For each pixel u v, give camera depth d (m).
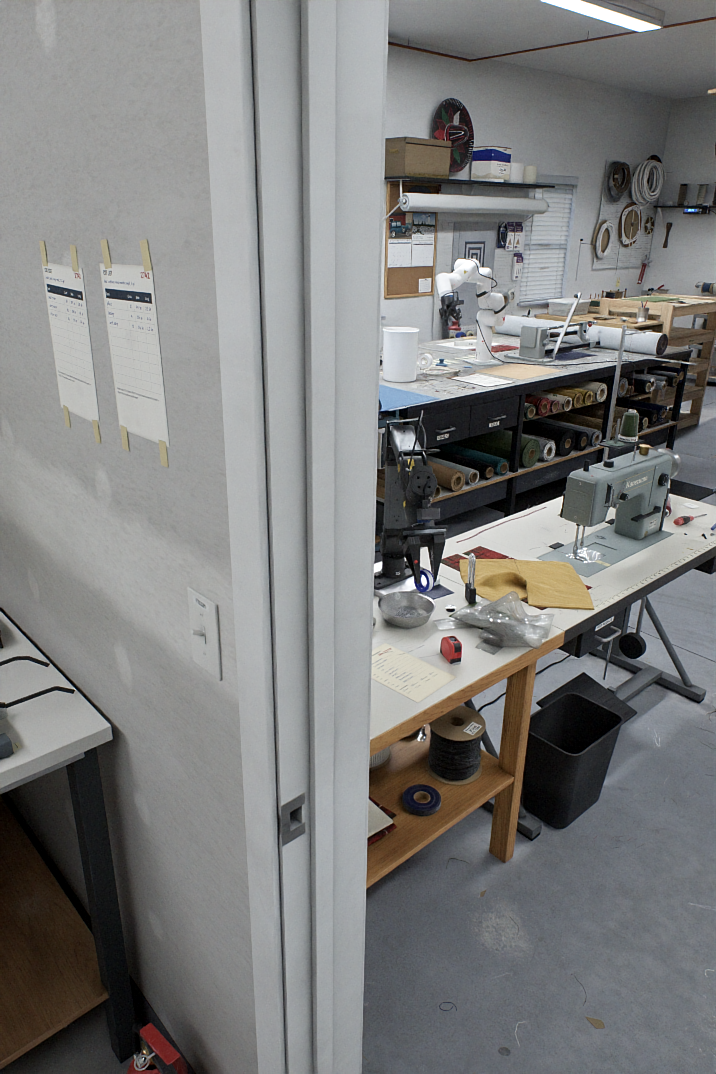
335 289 0.793
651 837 2.308
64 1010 1.555
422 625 1.943
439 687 1.685
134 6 0.781
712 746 2.715
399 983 1.855
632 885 2.140
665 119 8.624
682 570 2.327
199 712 1.101
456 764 2.026
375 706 1.617
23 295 1.204
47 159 1.019
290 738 0.956
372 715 1.587
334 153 0.729
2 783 1.240
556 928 2.006
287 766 0.968
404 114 6.155
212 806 1.152
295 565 0.873
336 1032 1.248
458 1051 1.707
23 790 2.122
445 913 2.043
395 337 4.095
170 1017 1.598
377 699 1.640
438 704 1.635
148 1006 1.694
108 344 1.022
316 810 1.016
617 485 2.260
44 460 1.324
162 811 1.322
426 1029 1.752
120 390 1.028
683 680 2.986
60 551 1.382
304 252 0.751
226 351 0.790
